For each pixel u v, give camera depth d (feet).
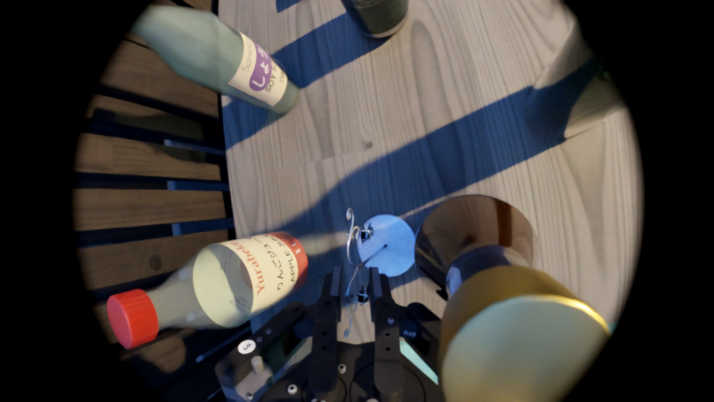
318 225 1.005
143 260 0.874
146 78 0.891
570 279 0.710
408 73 0.873
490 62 0.780
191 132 1.161
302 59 1.019
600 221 0.678
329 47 0.976
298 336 0.473
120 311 0.361
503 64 0.766
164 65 0.972
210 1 1.336
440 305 0.850
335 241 0.981
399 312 0.489
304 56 1.016
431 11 0.838
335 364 0.333
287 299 1.063
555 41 0.704
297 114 1.030
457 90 0.819
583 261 0.697
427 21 0.845
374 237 0.913
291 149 1.042
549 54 0.714
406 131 0.880
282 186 1.060
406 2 0.772
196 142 1.225
